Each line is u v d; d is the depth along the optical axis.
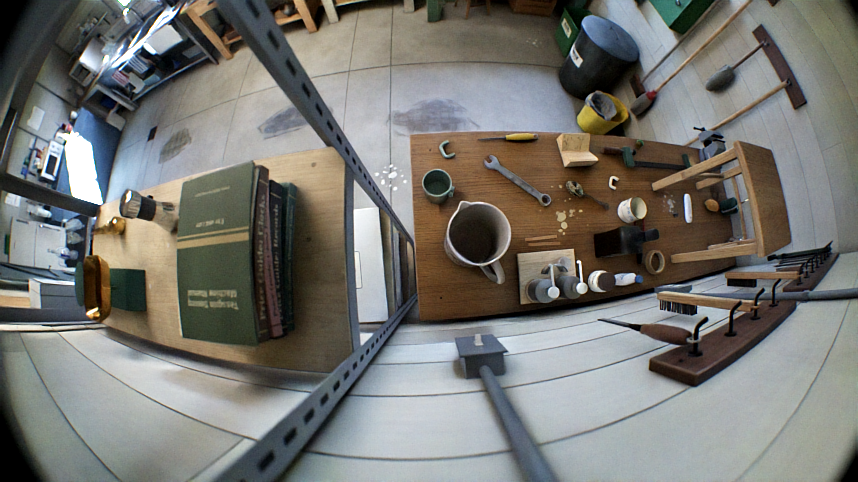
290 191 0.361
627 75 1.584
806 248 0.412
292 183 0.367
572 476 0.128
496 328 0.696
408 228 1.764
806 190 0.397
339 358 0.347
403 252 1.217
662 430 0.140
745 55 0.545
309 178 0.385
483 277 0.833
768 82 0.472
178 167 1.830
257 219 0.280
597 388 0.261
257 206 0.281
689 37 0.873
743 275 0.433
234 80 1.969
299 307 0.356
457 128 1.873
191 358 0.356
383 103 1.904
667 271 0.839
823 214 0.306
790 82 0.333
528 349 0.474
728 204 0.822
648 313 0.554
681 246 0.854
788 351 0.118
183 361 0.330
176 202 0.373
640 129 1.602
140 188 1.800
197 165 1.831
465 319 0.879
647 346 0.347
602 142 0.912
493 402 0.259
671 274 0.837
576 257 0.845
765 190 0.428
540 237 0.851
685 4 0.694
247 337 0.246
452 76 1.949
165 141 1.879
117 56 1.137
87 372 0.131
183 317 0.245
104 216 0.371
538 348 0.471
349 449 0.188
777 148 0.534
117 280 0.306
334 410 0.266
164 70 1.809
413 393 0.323
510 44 2.021
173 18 1.143
